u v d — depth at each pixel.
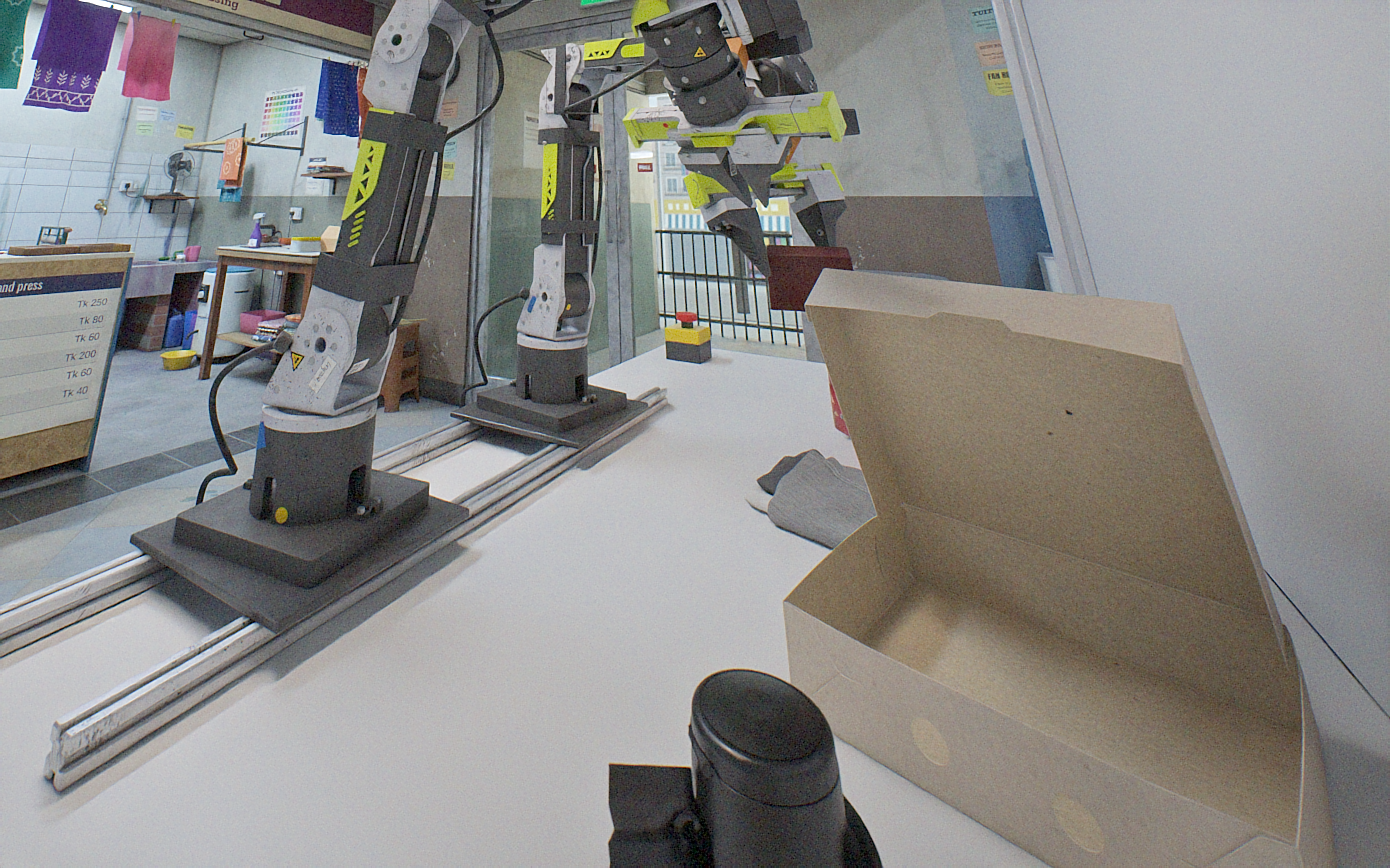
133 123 5.352
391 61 0.564
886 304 0.425
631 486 0.628
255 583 0.413
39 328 2.524
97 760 0.306
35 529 2.114
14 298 2.477
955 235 2.439
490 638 0.403
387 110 0.549
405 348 3.824
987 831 0.281
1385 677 0.345
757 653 0.393
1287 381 0.390
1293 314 0.365
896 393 0.473
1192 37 0.426
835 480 0.585
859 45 2.828
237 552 0.438
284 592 0.404
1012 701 0.356
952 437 0.451
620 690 0.361
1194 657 0.369
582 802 0.292
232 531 0.449
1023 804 0.274
